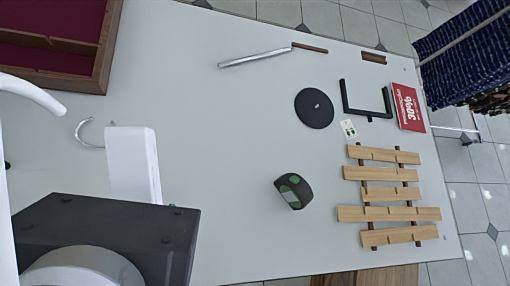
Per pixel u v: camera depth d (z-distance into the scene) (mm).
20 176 347
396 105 635
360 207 505
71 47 399
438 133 1980
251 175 461
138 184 183
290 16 1821
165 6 508
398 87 662
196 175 428
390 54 708
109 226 136
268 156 484
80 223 133
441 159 1900
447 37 1254
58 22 422
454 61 1212
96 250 115
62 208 143
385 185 559
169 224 149
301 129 529
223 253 405
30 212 134
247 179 456
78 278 99
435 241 559
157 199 207
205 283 383
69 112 392
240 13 1671
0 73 52
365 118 601
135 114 424
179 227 148
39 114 377
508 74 1059
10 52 384
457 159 1962
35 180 352
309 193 419
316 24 1888
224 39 532
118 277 111
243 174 456
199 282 381
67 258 107
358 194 528
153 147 216
